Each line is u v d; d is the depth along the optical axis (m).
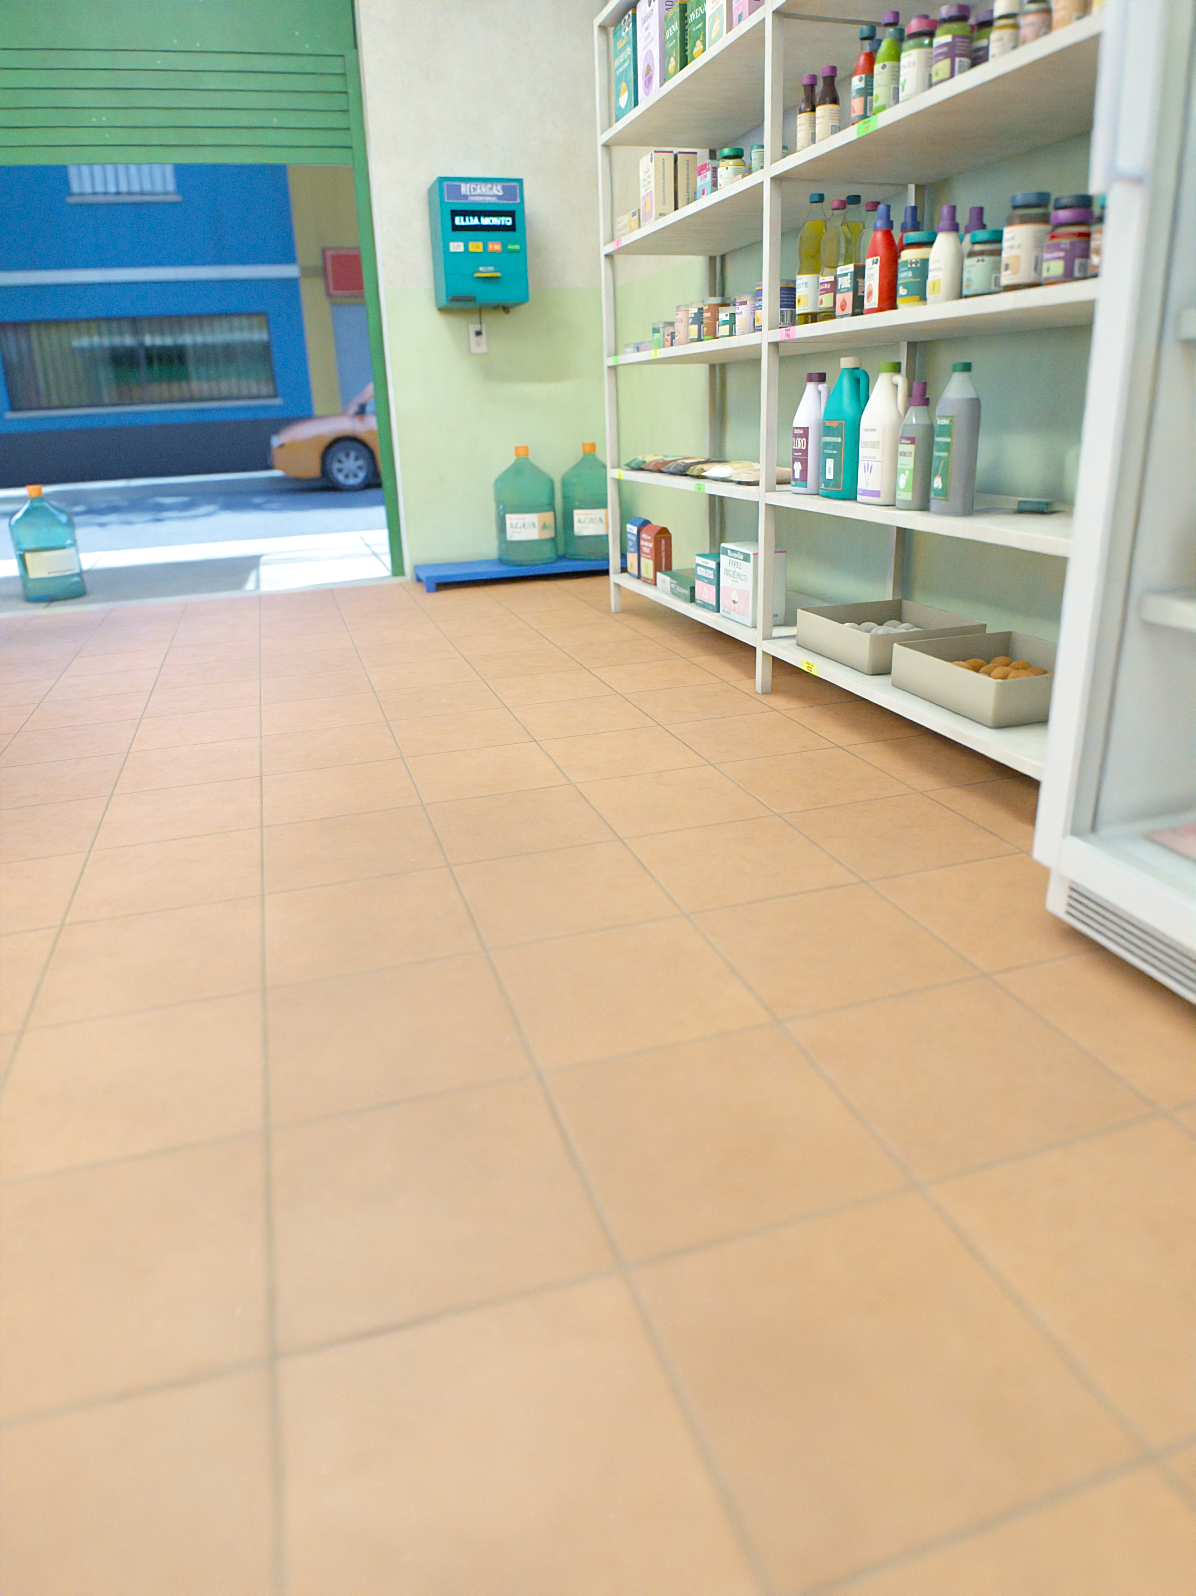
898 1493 0.689
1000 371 2.191
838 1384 0.773
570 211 4.239
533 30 3.965
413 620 3.694
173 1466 0.723
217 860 1.748
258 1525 0.682
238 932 1.500
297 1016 1.285
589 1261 0.898
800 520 3.136
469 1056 1.194
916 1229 0.918
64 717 2.645
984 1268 0.872
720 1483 0.702
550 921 1.502
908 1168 0.993
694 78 2.514
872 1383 0.772
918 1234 0.912
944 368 2.371
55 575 4.402
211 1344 0.824
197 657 3.257
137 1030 1.264
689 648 3.123
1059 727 1.296
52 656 3.365
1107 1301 0.832
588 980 1.344
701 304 2.751
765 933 1.446
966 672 1.875
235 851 1.782
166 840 1.839
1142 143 1.037
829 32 2.205
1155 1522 0.658
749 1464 0.715
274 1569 0.653
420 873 1.672
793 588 3.243
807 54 2.350
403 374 4.262
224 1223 0.953
